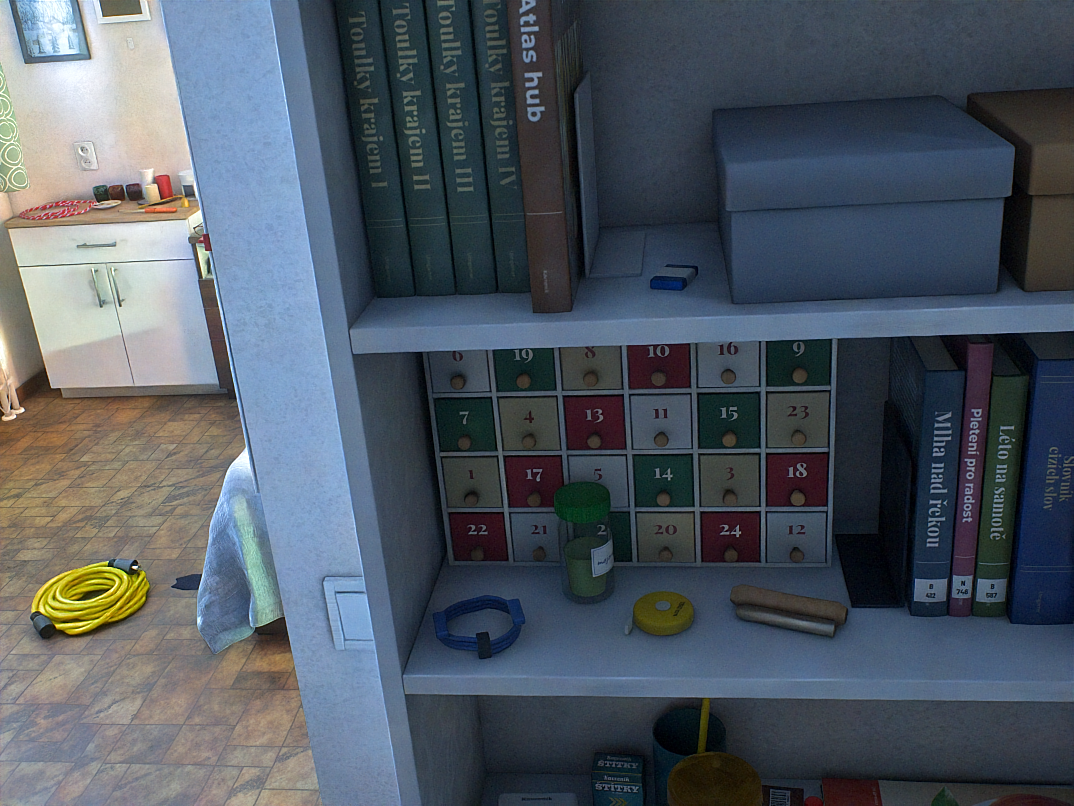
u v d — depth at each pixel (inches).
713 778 37.76
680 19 33.92
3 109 161.42
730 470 36.23
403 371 34.82
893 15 33.18
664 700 44.07
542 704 44.86
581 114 30.59
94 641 124.03
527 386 35.47
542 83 26.93
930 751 43.55
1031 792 42.42
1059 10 32.60
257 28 35.52
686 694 32.72
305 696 46.13
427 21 28.45
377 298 31.58
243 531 114.34
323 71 27.89
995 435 31.66
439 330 29.05
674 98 34.87
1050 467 31.41
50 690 116.43
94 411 185.73
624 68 34.69
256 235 38.32
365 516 31.58
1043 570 32.71
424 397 37.44
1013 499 32.40
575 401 36.00
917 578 33.79
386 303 31.10
